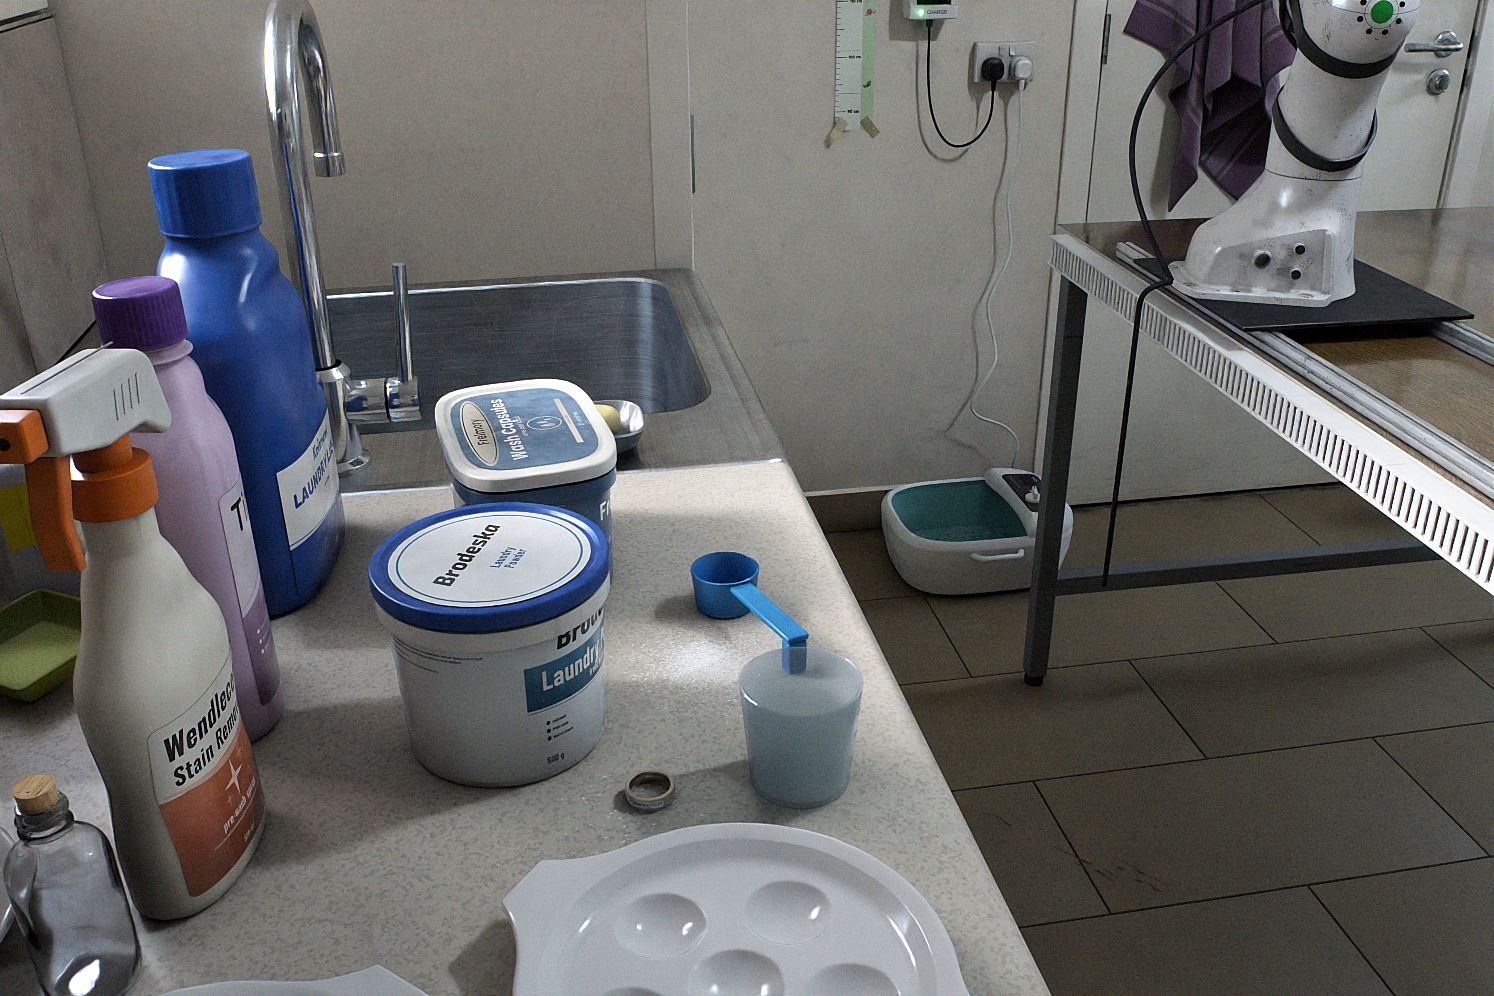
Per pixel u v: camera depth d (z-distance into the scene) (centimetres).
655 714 69.6
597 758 66.2
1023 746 214.6
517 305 144.9
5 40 114.2
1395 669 233.6
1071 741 215.6
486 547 64.8
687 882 55.9
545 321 146.1
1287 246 151.3
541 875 54.8
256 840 59.6
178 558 53.6
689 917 54.6
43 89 122.9
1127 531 284.1
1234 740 215.2
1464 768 207.3
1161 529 284.8
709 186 248.4
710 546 87.0
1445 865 186.9
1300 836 193.3
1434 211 205.1
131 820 53.4
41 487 46.5
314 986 49.4
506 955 54.0
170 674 52.1
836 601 80.3
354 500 94.0
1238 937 175.0
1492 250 183.6
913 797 63.1
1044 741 215.7
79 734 68.3
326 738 67.9
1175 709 223.4
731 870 56.6
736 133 244.9
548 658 61.5
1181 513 291.8
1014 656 239.3
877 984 51.1
